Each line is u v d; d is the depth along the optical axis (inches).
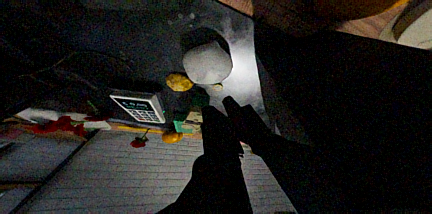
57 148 34.75
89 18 5.96
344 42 4.88
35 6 5.56
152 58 7.93
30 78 8.57
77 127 15.73
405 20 5.72
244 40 6.88
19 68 8.22
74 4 5.49
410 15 5.56
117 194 32.20
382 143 2.07
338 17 4.60
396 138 2.06
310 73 4.09
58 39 6.87
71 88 10.61
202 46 6.11
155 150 43.71
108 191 32.02
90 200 29.81
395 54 3.51
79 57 7.89
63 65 8.45
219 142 2.01
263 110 13.85
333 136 2.39
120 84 9.47
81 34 6.63
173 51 7.49
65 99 12.08
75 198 29.23
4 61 7.75
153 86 10.12
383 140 2.09
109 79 9.62
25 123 24.92
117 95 9.14
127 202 31.77
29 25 6.25
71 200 28.79
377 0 3.74
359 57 3.91
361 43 4.45
